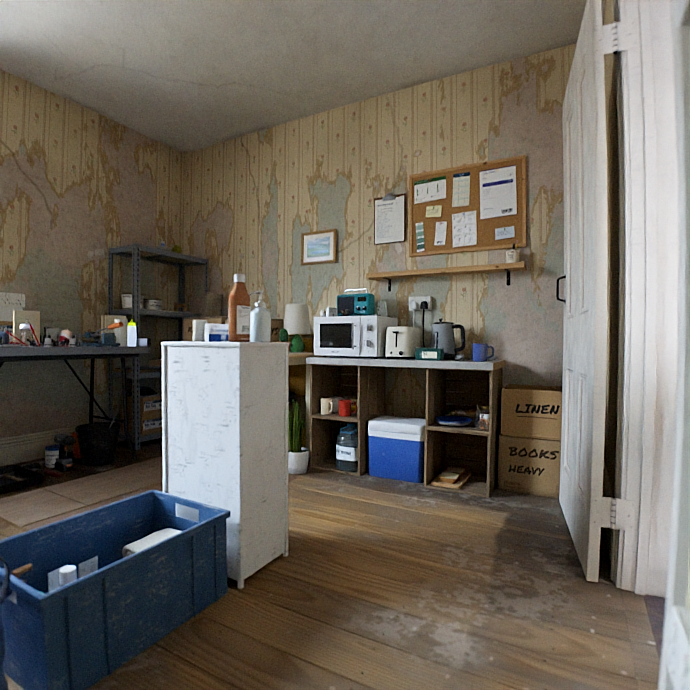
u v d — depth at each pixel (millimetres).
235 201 3596
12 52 2412
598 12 1359
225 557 1336
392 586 1397
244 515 1393
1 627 782
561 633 1149
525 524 1880
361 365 2528
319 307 3206
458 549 1654
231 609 1263
